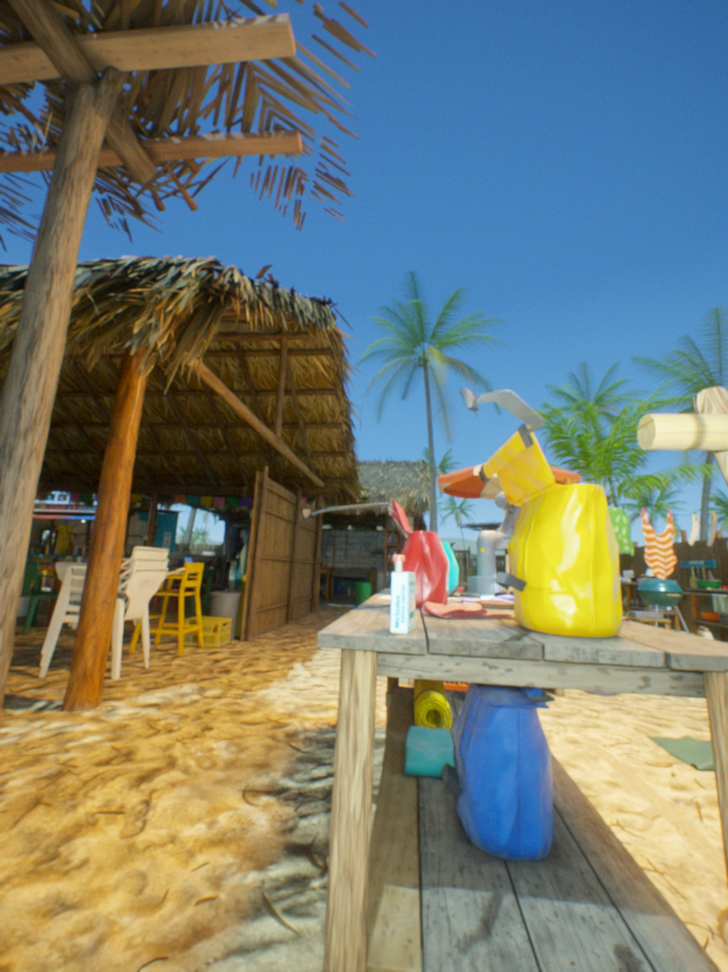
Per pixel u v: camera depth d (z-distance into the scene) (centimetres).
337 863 66.3
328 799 164.0
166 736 216.0
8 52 143.1
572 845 97.1
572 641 71.3
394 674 77.1
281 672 355.8
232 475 897.8
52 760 185.9
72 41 135.0
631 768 200.1
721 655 63.6
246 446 835.7
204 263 238.2
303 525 739.6
